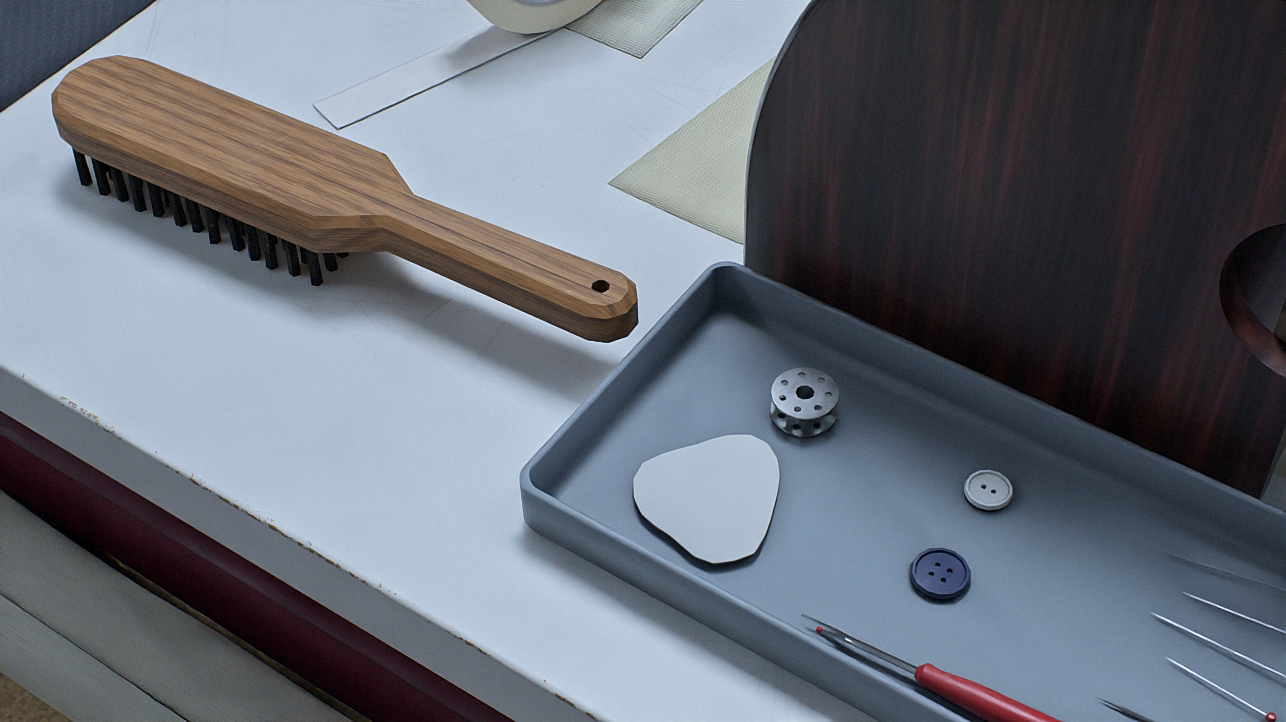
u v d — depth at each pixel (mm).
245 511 568
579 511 537
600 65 711
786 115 560
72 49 721
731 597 515
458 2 740
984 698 503
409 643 559
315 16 736
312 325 620
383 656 1274
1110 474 561
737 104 693
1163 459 545
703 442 573
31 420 626
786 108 558
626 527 556
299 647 1296
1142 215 507
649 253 640
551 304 580
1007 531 552
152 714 1220
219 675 1231
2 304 630
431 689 1256
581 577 547
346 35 727
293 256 630
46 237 652
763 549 549
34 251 647
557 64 712
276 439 586
